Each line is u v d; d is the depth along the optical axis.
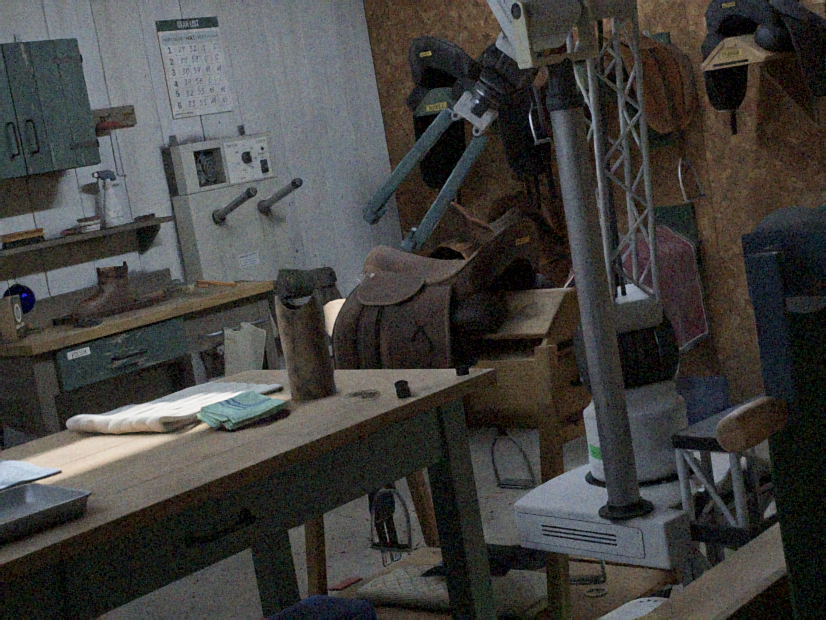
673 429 2.454
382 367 3.268
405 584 3.468
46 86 4.544
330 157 5.832
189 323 4.584
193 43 5.295
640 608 2.871
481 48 5.671
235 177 5.299
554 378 3.029
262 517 2.454
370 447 2.694
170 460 2.532
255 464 2.402
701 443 2.248
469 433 5.889
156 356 4.454
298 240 5.680
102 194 4.973
